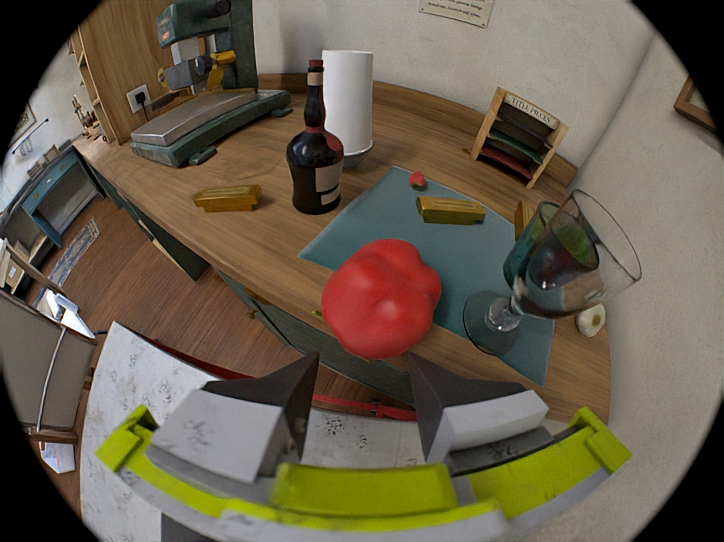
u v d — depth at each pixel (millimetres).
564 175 418
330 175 210
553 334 195
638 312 163
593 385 160
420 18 301
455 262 234
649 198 160
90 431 72
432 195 295
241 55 315
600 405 145
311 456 130
